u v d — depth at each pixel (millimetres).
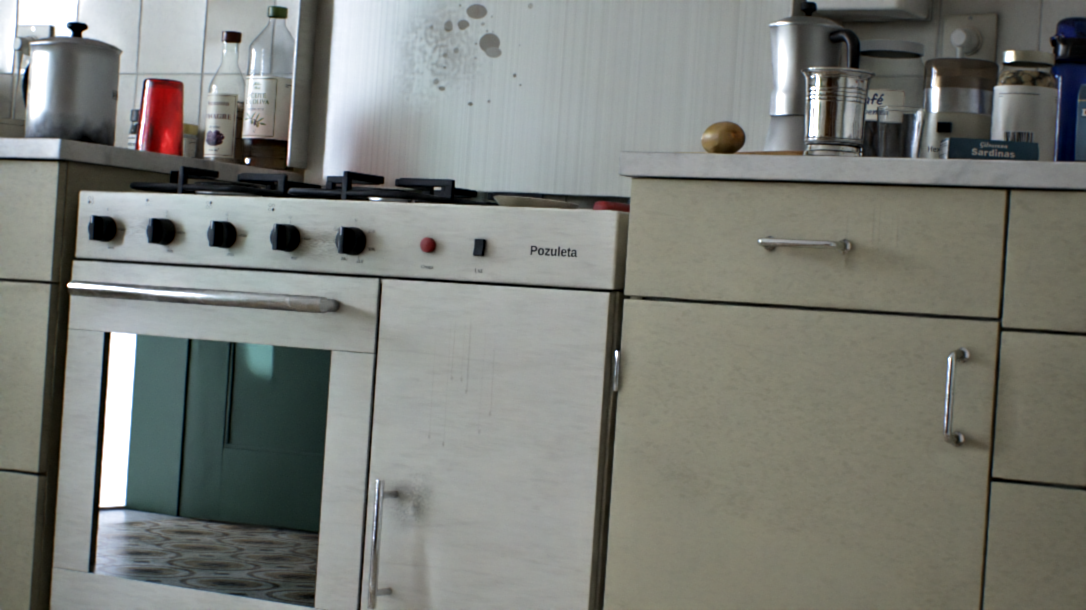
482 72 3541
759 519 2663
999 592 2508
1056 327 2486
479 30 3547
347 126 3672
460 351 2902
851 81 2647
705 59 3340
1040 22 3133
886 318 2589
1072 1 3109
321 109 3700
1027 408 2499
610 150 3417
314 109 3708
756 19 3299
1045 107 2693
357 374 2984
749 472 2671
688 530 2710
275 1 3826
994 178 2515
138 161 3384
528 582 2837
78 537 3225
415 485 2930
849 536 2603
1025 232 2508
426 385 2927
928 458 2557
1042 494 2487
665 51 3375
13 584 3271
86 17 4044
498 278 2883
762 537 2660
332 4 3697
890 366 2585
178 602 3126
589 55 3442
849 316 2613
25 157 3273
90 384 3224
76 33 3415
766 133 3284
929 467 2556
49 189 3263
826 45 2949
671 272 2735
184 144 3850
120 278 3202
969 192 2543
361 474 2975
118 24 4004
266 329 3065
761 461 2664
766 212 2673
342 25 3685
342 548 2986
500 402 2868
